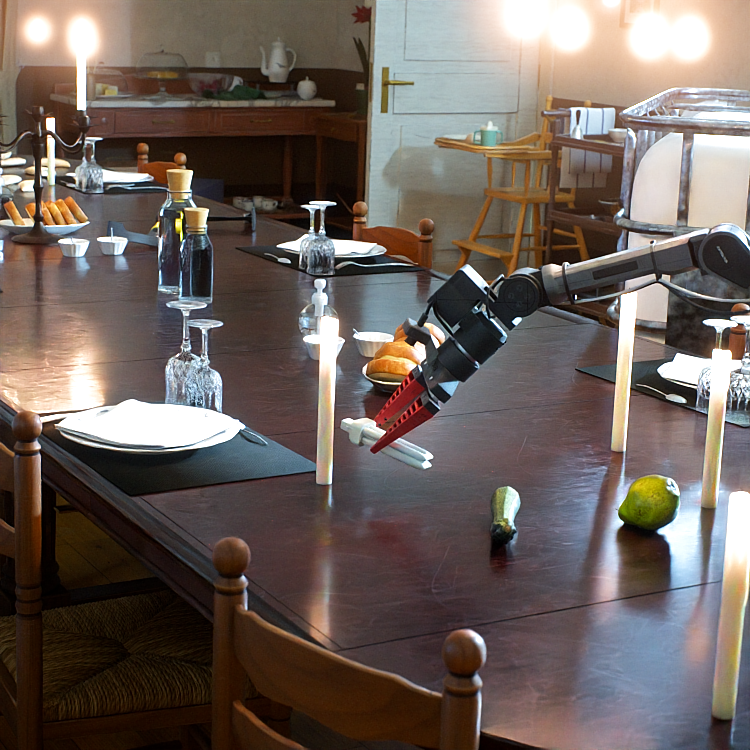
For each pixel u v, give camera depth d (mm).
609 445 2599
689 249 2204
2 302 3531
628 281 3711
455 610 1891
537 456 2524
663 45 6946
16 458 2244
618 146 6352
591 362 3172
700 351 3594
